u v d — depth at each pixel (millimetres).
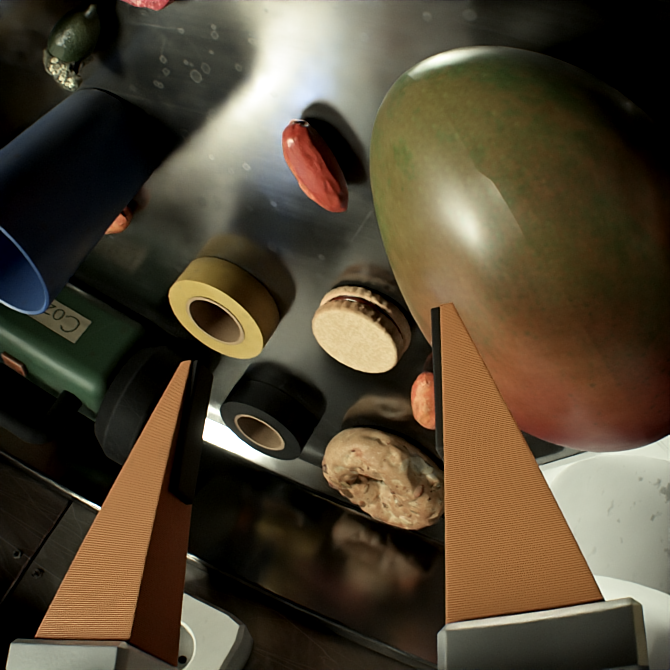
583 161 182
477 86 193
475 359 136
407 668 496
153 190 394
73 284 507
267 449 525
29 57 355
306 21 271
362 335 377
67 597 133
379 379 433
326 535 537
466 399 131
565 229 185
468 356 137
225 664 456
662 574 322
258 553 529
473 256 198
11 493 582
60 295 496
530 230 188
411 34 257
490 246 194
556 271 189
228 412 509
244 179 356
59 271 322
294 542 534
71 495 562
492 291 199
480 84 193
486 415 127
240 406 493
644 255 185
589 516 358
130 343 490
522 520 112
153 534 137
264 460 569
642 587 322
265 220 372
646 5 208
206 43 300
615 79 233
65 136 326
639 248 184
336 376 451
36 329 479
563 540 107
